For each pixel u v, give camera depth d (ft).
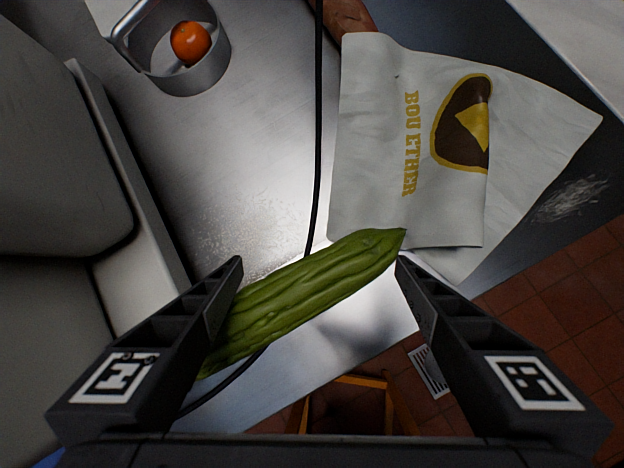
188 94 1.101
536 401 0.223
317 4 0.695
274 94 1.069
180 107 1.109
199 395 0.902
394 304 0.881
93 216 0.679
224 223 0.998
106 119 0.982
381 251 0.450
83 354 0.680
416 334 3.493
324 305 0.469
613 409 3.113
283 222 0.973
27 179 0.546
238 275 0.498
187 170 1.055
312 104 1.042
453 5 1.046
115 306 0.818
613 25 0.959
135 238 0.850
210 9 1.067
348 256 0.449
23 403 0.526
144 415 0.232
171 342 0.350
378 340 0.867
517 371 0.250
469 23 1.025
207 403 0.894
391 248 0.457
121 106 1.145
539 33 0.991
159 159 1.078
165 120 1.107
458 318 0.326
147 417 0.236
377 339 0.868
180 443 0.192
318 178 0.918
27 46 0.783
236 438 0.221
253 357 0.882
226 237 0.988
